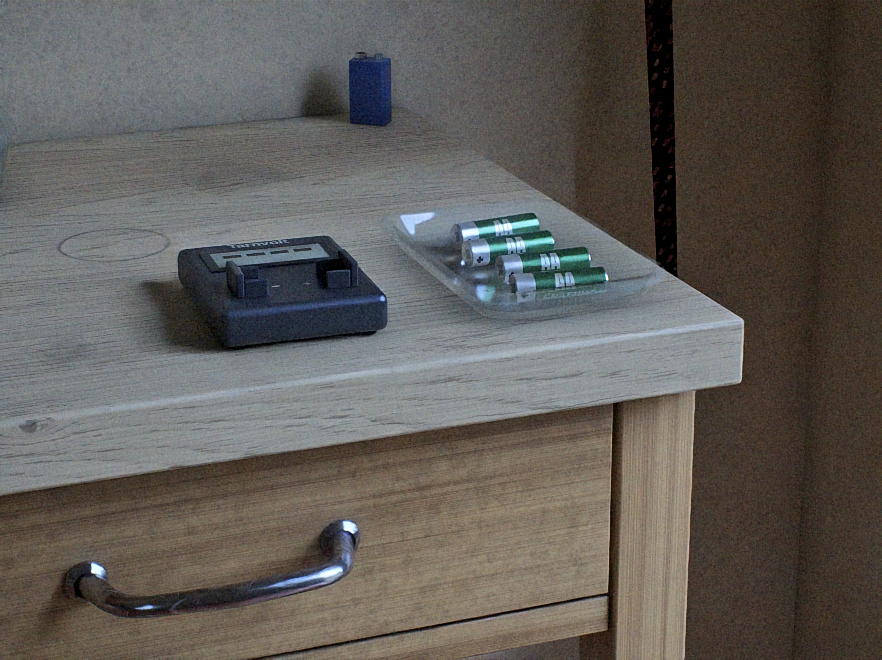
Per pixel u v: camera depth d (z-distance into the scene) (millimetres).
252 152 1349
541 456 1052
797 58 1579
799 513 1720
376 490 1023
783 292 1644
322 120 1431
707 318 1035
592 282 1049
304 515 1013
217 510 994
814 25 1576
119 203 1237
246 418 951
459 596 1061
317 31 1432
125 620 995
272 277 1030
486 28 1478
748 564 1718
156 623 1002
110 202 1239
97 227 1190
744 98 1574
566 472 1060
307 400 959
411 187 1268
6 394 941
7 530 958
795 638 1757
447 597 1058
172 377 960
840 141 1588
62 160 1333
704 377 1036
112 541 979
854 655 1667
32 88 1372
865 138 1554
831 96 1592
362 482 1019
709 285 1616
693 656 1728
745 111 1578
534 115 1513
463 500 1043
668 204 1484
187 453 946
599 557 1085
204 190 1263
